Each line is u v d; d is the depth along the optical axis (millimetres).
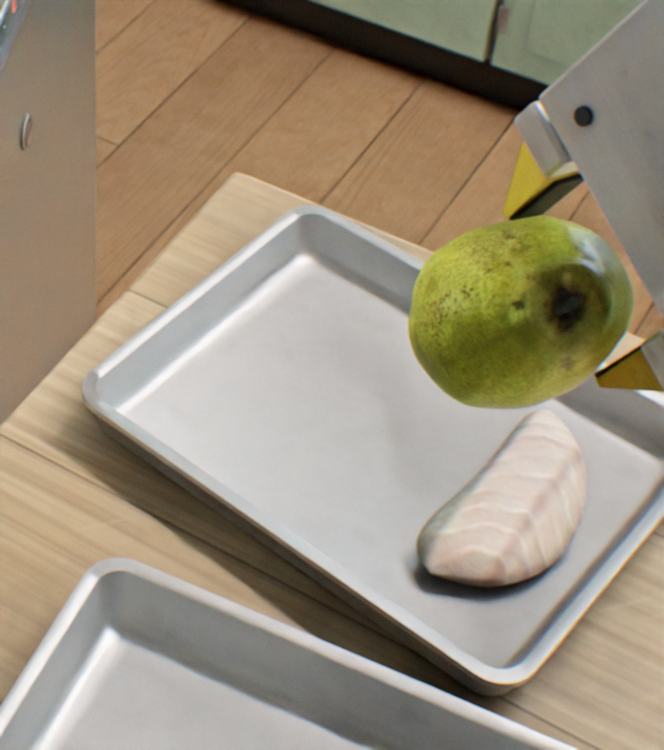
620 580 779
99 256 2189
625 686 737
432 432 842
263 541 785
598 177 472
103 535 799
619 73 457
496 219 2241
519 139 2367
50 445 841
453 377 501
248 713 724
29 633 758
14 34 1278
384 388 865
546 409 854
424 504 808
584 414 849
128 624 756
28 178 1442
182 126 2391
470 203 2265
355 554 786
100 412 816
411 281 898
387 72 2485
